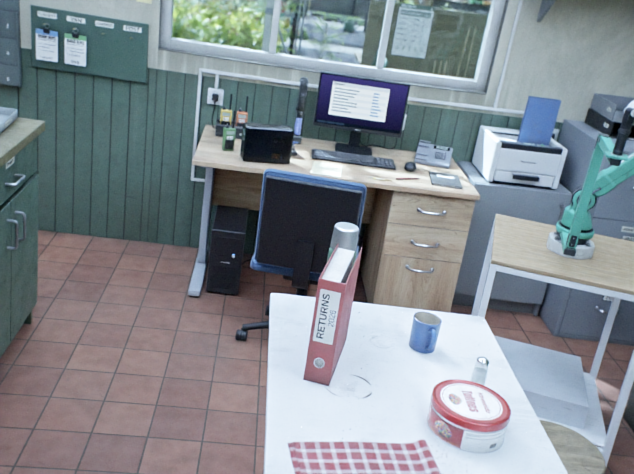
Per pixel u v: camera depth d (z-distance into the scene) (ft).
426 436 6.054
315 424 5.984
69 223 14.611
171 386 10.440
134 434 9.418
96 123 13.926
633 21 13.604
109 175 14.292
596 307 13.311
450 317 8.069
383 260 12.660
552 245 9.861
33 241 10.797
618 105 14.001
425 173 13.009
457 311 13.871
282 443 5.712
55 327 11.465
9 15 13.157
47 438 9.169
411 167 12.928
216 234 12.723
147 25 13.265
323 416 6.096
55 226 14.628
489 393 6.289
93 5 13.194
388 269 12.724
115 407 9.862
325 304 6.252
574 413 9.976
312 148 13.499
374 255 13.312
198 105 13.809
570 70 13.866
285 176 10.193
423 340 7.208
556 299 13.545
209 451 9.302
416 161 13.527
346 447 5.736
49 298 12.249
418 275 12.782
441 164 13.459
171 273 13.666
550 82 13.930
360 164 12.892
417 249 12.607
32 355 10.716
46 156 14.122
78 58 13.384
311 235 10.425
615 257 9.995
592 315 13.384
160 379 10.559
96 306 12.203
